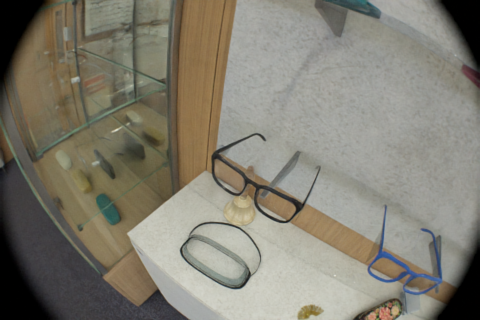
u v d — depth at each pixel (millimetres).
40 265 955
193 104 572
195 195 599
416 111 260
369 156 345
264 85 398
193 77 526
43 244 1084
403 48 229
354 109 324
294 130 409
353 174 379
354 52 279
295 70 350
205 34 443
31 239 1061
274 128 433
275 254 503
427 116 251
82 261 1126
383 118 301
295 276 463
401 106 273
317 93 349
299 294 428
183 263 450
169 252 463
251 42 366
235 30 369
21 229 1071
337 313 391
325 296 426
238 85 429
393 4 202
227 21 399
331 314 389
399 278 208
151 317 998
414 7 183
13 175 1395
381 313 356
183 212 552
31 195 1335
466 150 220
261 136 396
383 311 359
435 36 185
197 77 519
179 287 445
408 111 269
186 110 599
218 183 319
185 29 464
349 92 316
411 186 315
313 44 309
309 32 302
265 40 350
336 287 444
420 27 195
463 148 223
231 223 552
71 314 811
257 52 371
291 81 365
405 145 295
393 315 346
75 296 920
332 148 381
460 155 231
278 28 326
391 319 339
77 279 1015
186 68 524
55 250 1097
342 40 280
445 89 212
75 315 820
